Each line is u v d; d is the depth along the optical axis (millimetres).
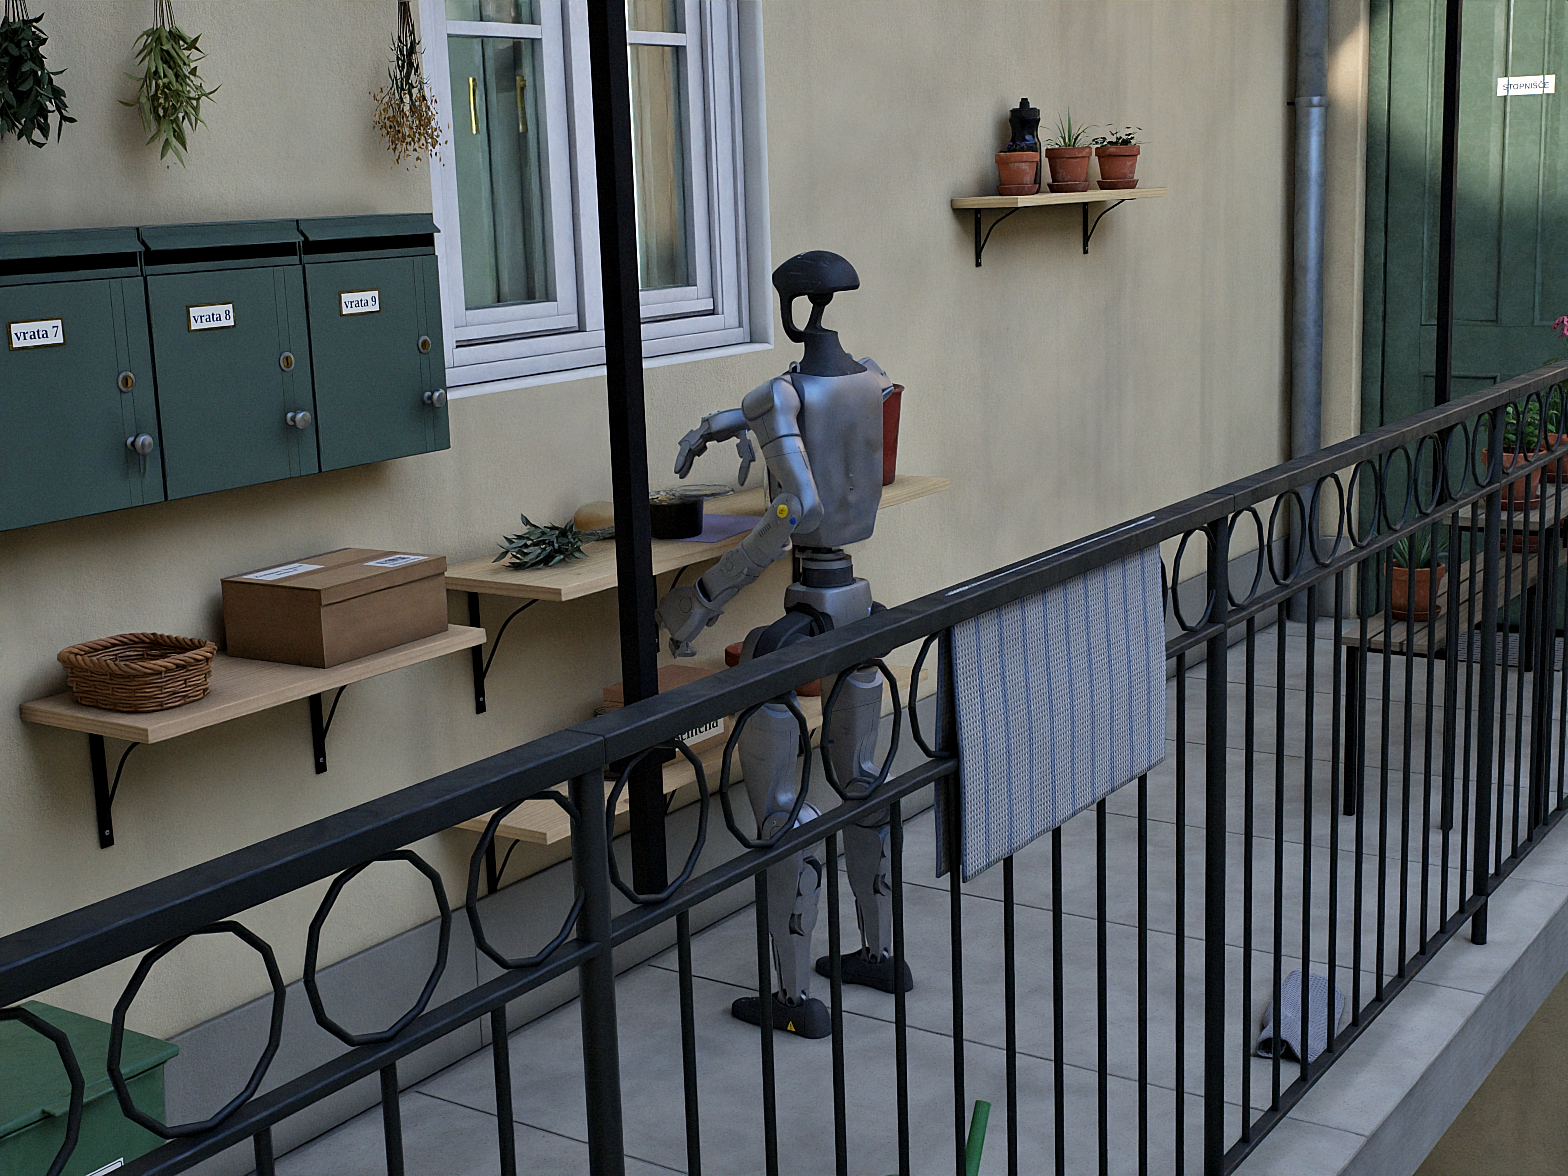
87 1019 2629
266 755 3057
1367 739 5148
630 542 1687
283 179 2993
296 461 2899
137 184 2783
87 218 2721
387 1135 1437
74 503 2599
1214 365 5924
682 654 3428
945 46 4521
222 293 2766
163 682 2616
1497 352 6158
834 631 1894
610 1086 1626
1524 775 4809
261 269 2819
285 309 2860
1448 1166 6638
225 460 2794
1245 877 2789
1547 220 6019
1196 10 5613
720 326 4011
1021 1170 3008
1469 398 3478
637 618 1698
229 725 2993
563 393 3549
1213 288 5871
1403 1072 3284
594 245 3682
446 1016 1466
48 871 2755
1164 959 3780
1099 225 5228
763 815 3460
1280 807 2866
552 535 3321
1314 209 6200
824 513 3357
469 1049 3470
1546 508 4306
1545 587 4226
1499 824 3857
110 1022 2861
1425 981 3640
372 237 3142
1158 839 4447
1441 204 3460
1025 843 2187
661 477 3799
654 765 1730
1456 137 3438
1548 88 5940
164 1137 1269
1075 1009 3571
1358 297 6303
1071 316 5140
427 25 3288
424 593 2991
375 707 3236
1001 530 4926
